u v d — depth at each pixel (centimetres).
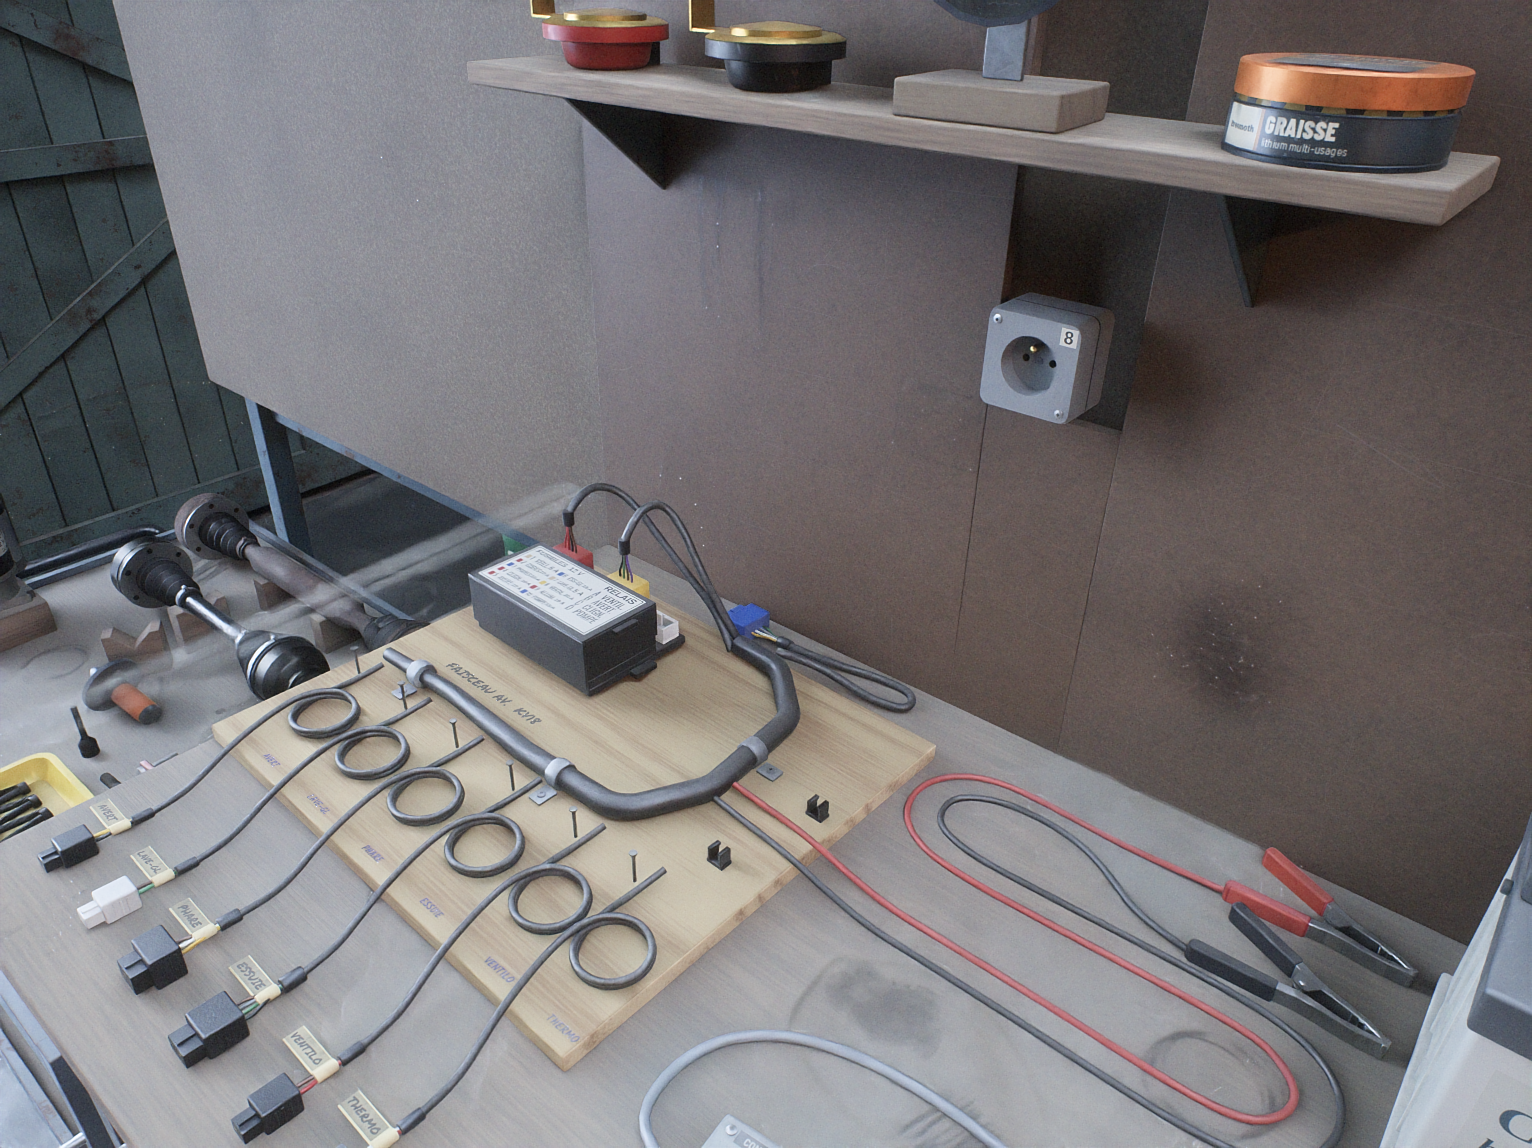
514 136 105.0
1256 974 65.8
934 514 84.3
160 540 148.8
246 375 164.2
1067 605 79.6
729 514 99.6
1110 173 54.5
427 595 269.6
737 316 89.6
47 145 235.2
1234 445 67.1
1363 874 72.7
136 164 248.3
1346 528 64.7
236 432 290.7
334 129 124.2
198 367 277.0
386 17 110.5
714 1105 59.2
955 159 71.8
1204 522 70.3
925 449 82.5
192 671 139.6
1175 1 63.6
